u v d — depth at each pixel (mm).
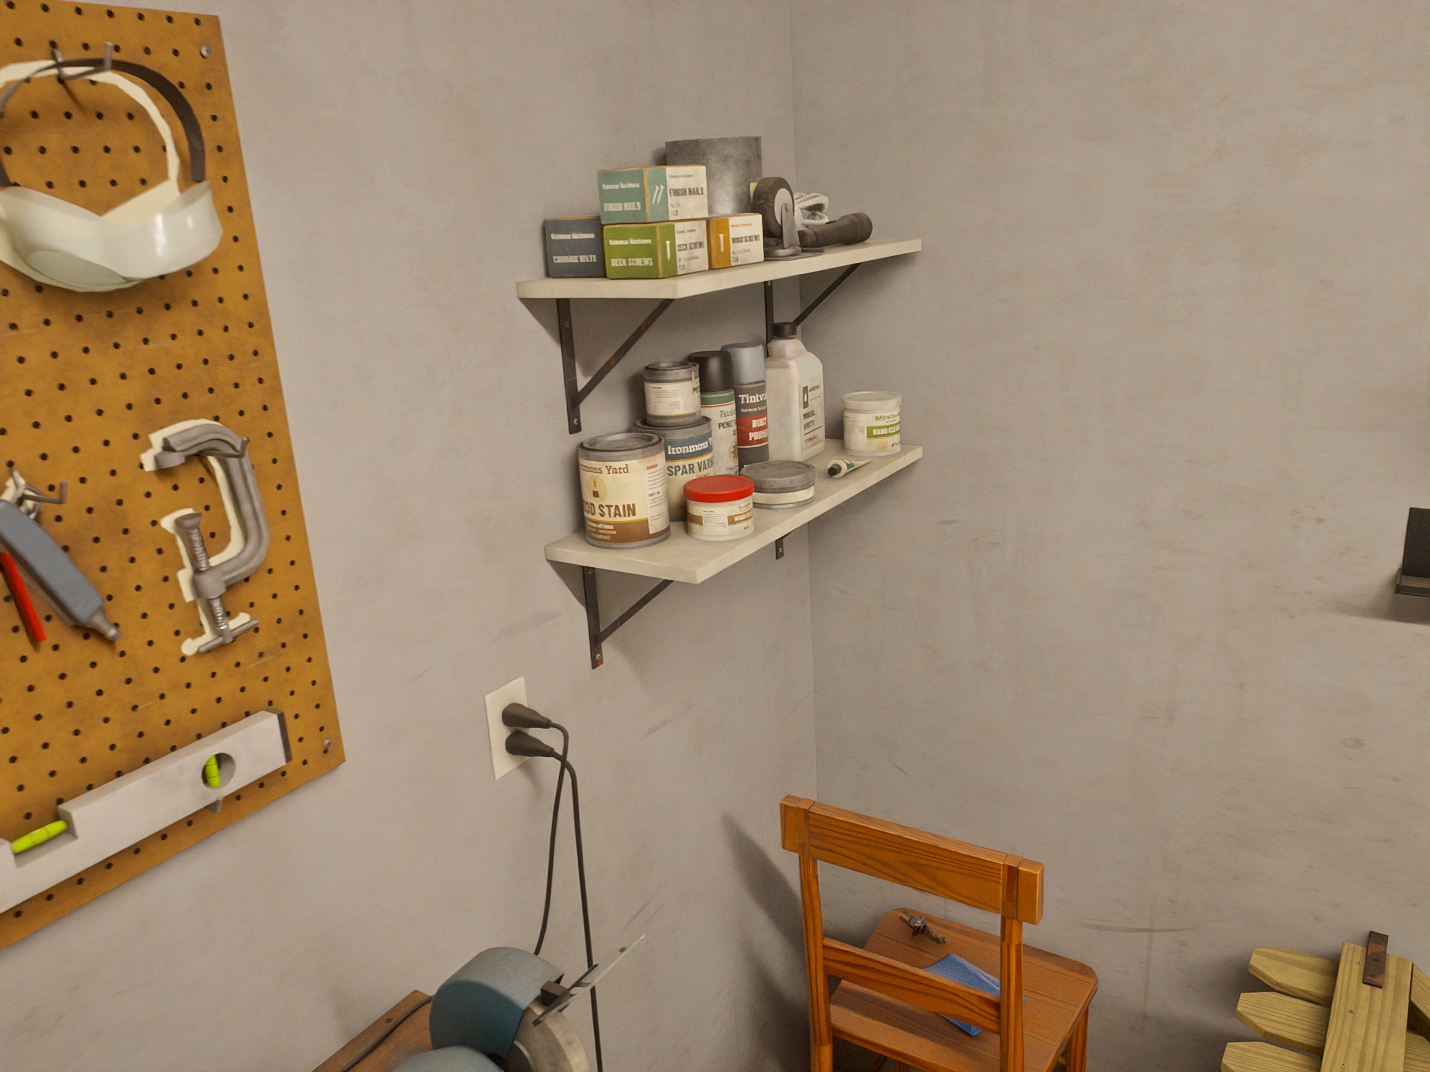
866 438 1788
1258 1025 1585
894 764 2087
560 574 1475
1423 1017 1541
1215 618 1697
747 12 1695
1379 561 1555
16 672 888
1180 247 1582
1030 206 1678
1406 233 1435
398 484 1228
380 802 1257
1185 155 1547
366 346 1171
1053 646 1851
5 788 891
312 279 1107
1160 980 1913
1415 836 1628
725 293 1730
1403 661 1573
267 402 1050
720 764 1878
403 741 1276
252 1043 1149
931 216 1764
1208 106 1516
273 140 1054
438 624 1301
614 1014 1696
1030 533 1819
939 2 1668
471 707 1362
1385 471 1521
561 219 1337
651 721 1692
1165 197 1575
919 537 1930
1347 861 1690
